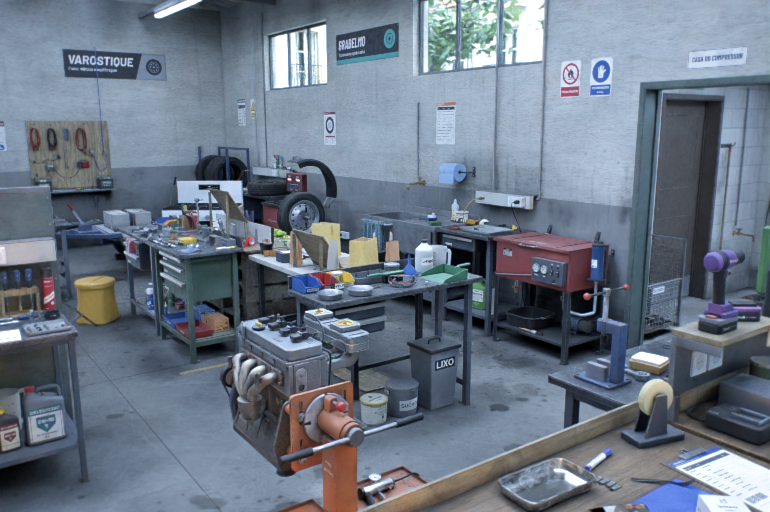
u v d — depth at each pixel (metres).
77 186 10.174
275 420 2.514
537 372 5.047
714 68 4.546
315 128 8.966
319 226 5.438
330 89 8.545
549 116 5.740
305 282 3.990
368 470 3.613
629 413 2.108
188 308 5.159
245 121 10.728
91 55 10.013
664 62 4.833
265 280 5.862
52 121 9.835
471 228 6.106
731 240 7.334
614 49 5.152
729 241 7.312
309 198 8.170
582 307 5.695
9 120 9.530
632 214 5.186
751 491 1.708
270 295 5.932
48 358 3.846
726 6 4.434
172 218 6.573
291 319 6.078
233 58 10.818
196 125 11.109
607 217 5.384
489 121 6.326
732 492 1.704
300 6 8.907
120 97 10.348
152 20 10.443
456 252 6.934
